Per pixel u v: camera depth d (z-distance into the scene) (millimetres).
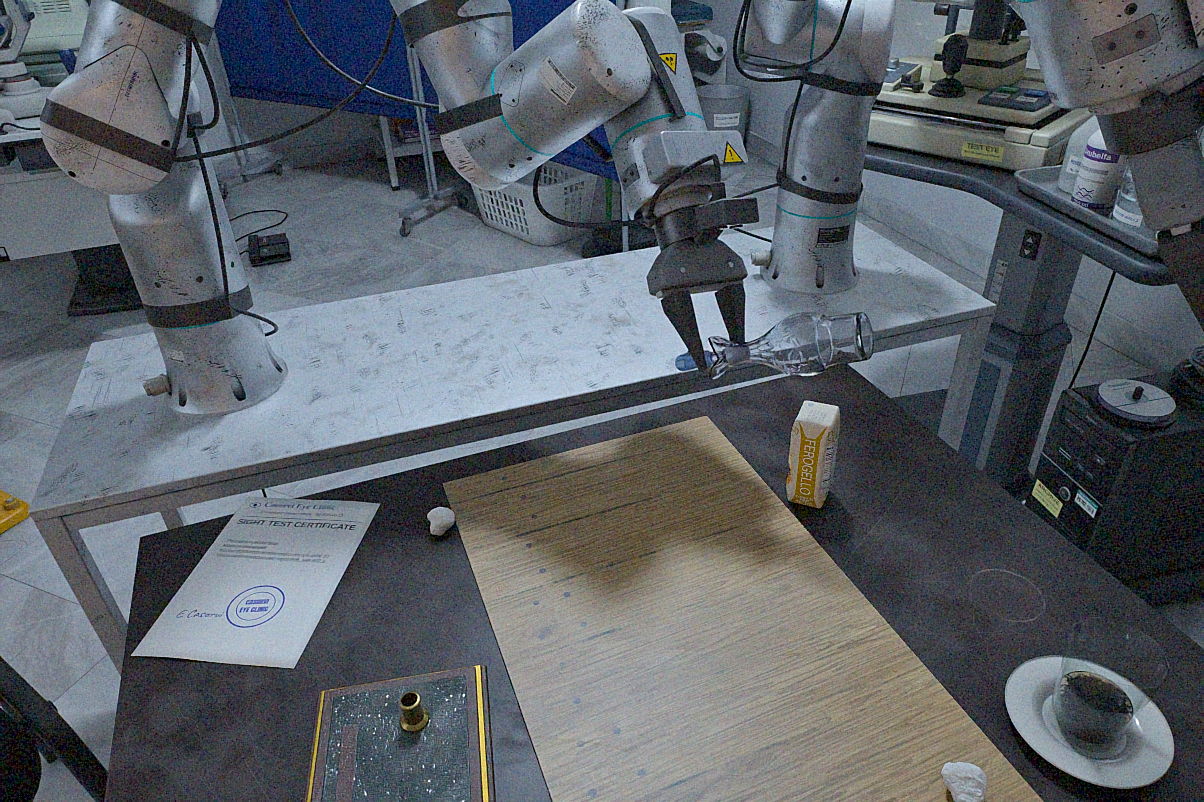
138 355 1194
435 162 4278
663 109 781
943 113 1571
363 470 2125
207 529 834
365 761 593
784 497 846
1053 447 1568
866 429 940
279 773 607
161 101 819
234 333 1037
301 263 3246
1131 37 457
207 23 820
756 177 3918
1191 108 487
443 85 792
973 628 698
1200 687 642
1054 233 1298
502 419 1052
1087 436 1476
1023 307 1600
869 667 665
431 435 1034
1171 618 1639
